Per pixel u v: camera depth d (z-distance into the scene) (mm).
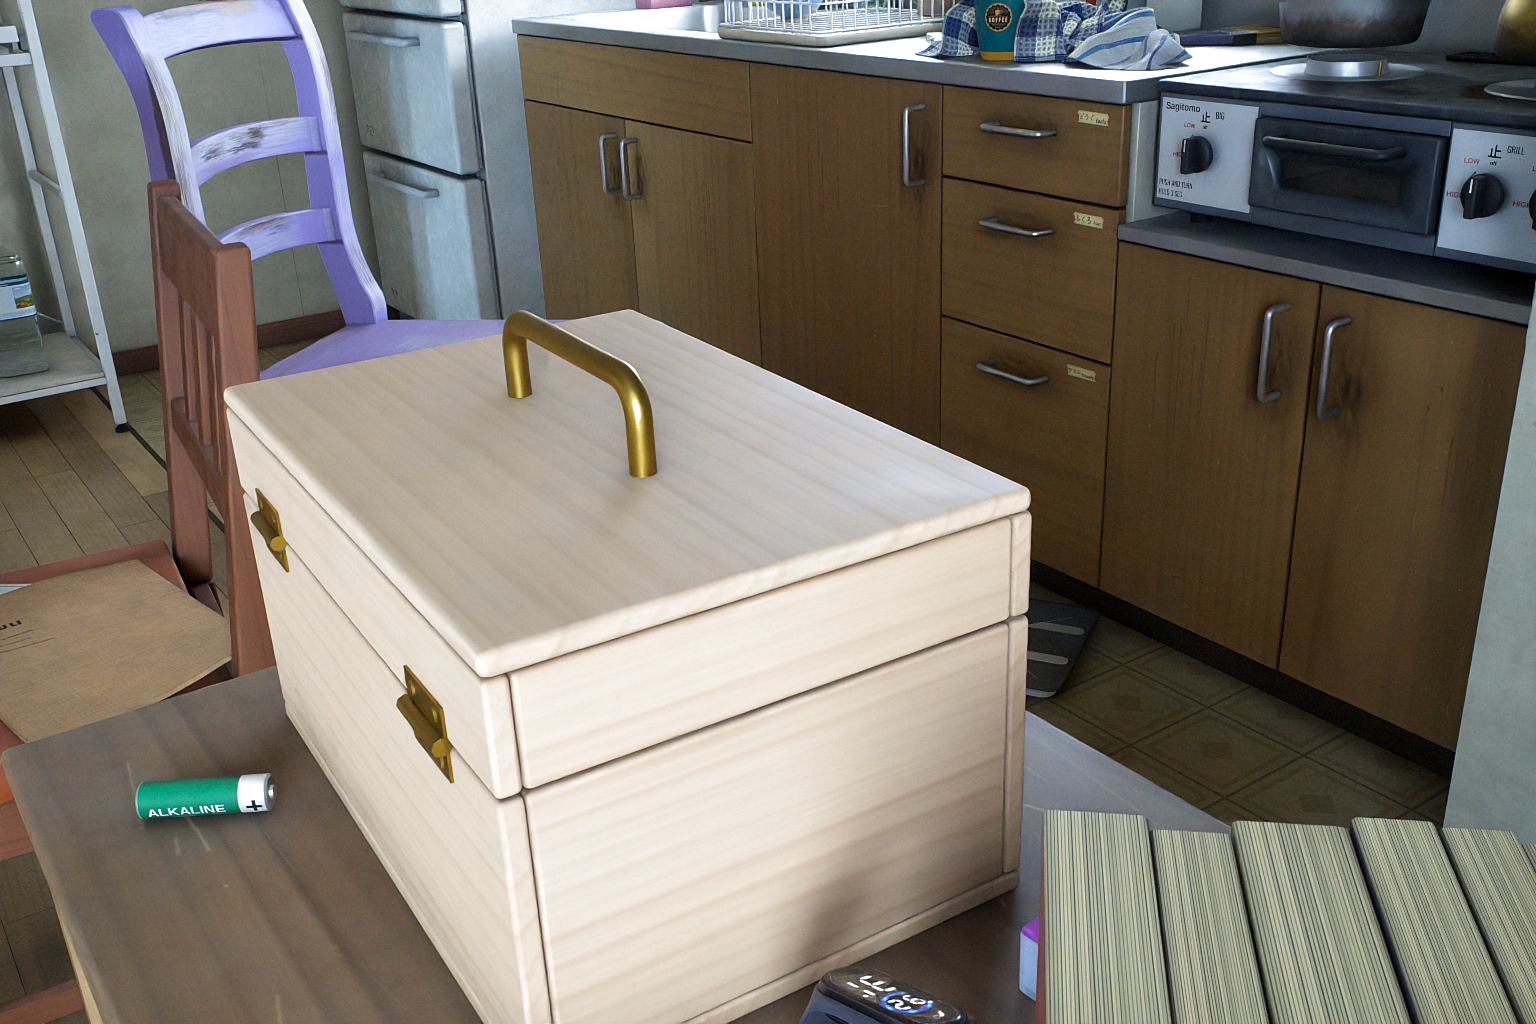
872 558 420
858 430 495
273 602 587
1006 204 2068
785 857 437
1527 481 1391
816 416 510
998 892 496
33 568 1493
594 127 2998
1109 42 1977
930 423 2340
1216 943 257
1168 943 257
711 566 400
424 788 440
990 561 443
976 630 453
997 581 447
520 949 395
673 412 520
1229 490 1870
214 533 2658
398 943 488
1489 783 1510
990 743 470
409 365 585
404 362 589
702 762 407
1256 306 1762
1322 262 1672
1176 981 248
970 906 491
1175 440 1923
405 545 421
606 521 432
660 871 412
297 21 2028
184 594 1412
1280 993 244
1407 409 1630
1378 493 1690
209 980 475
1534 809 1475
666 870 413
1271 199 1724
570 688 376
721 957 436
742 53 2484
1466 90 1635
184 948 490
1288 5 1773
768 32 2429
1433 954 248
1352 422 1693
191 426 1390
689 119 2693
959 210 2153
